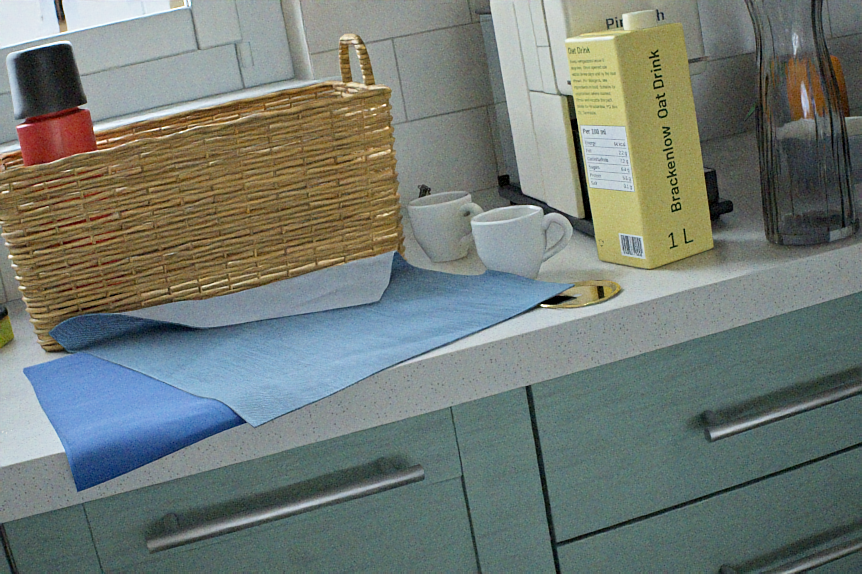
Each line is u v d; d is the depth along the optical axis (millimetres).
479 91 1524
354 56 1473
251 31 1547
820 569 1074
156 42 1496
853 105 1682
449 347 925
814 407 988
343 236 1181
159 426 855
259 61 1557
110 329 1129
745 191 1274
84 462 828
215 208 1138
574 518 991
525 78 1252
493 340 923
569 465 981
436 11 1491
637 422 992
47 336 1120
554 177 1232
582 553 999
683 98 1031
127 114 1523
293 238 1167
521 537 980
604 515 998
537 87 1218
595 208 1079
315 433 895
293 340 1005
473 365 921
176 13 1497
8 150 1356
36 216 1089
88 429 864
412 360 910
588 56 1027
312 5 1447
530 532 982
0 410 970
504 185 1442
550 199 1261
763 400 1023
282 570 936
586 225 1173
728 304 974
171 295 1143
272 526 919
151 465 864
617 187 1043
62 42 1202
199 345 1042
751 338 1009
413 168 1518
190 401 896
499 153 1546
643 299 957
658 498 1010
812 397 988
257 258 1159
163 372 980
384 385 904
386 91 1161
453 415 945
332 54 1465
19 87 1191
